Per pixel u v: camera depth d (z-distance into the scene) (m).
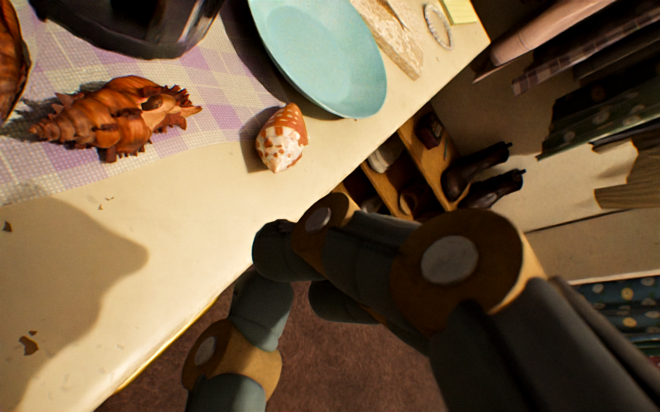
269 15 0.215
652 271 0.896
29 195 0.112
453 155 1.280
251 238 0.164
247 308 0.076
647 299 0.923
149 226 0.135
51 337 0.106
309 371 1.132
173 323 0.130
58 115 0.105
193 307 0.137
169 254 0.137
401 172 1.370
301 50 0.226
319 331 1.206
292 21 0.229
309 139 0.212
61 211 0.117
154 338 0.125
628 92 0.755
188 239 0.144
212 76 0.176
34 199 0.113
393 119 0.290
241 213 0.165
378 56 0.262
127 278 0.124
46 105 0.122
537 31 0.600
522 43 0.623
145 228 0.133
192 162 0.155
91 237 0.121
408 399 1.408
